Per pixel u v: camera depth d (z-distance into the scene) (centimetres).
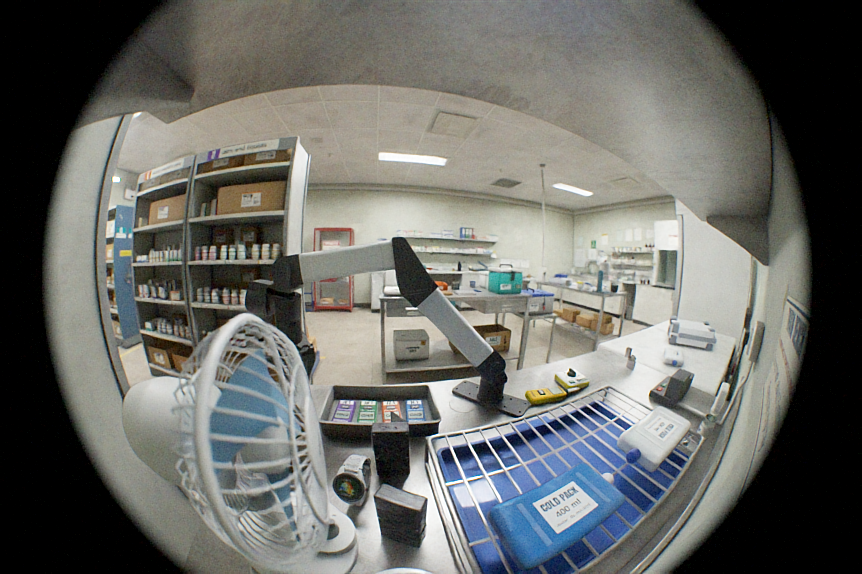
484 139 274.6
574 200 511.0
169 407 7.3
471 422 43.7
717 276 68.4
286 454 12.2
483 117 219.5
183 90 7.3
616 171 285.2
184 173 109.4
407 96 187.6
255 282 38.4
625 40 5.5
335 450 32.9
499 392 49.0
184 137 153.7
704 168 14.1
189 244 117.7
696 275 86.6
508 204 568.4
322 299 448.9
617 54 7.2
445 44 11.0
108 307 14.9
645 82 8.3
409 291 41.4
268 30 6.8
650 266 367.3
